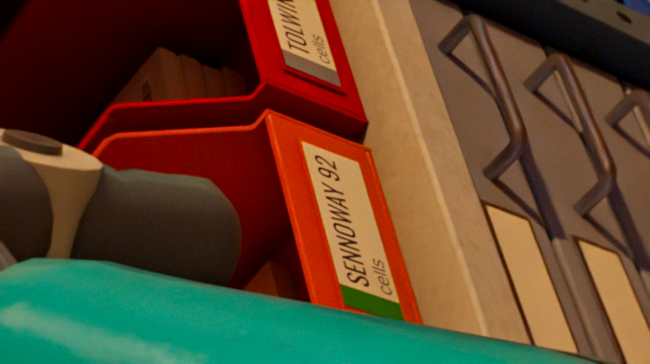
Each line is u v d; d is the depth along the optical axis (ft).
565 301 2.870
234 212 0.352
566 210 3.082
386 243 2.738
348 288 2.583
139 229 0.335
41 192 0.317
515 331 2.585
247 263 3.028
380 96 2.921
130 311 0.200
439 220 2.698
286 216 2.962
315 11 3.058
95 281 0.206
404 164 2.812
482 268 2.647
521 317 2.746
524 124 2.972
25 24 3.198
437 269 2.667
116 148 2.775
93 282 0.206
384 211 2.797
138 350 0.194
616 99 3.522
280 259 2.992
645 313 3.005
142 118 2.815
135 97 3.176
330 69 2.952
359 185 2.789
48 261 0.213
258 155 2.846
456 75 3.172
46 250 0.319
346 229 2.683
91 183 0.329
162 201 0.339
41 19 3.197
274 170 2.878
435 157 2.785
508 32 3.426
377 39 2.977
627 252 3.114
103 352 0.195
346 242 2.660
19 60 3.253
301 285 2.919
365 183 2.806
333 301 2.551
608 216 3.163
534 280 2.842
